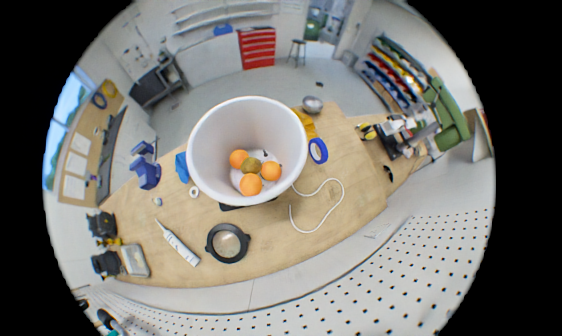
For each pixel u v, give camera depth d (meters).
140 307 0.149
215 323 0.174
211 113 0.294
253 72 1.929
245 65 1.813
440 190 0.217
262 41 1.358
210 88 1.826
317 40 2.617
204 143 0.326
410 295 0.061
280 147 0.448
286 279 0.384
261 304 0.271
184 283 0.422
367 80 1.917
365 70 1.958
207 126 0.310
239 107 0.327
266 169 0.459
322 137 0.594
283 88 1.811
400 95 1.349
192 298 0.330
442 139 0.221
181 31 0.661
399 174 0.671
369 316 0.086
